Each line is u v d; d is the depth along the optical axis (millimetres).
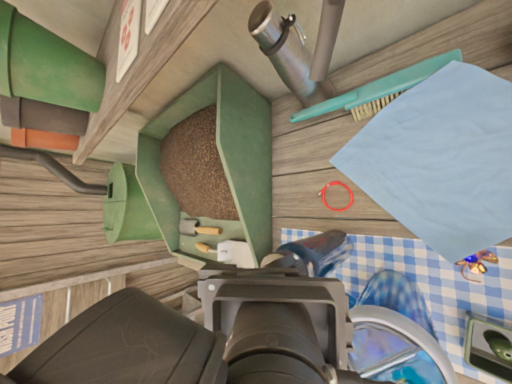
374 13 327
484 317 256
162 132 737
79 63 275
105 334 52
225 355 90
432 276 303
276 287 129
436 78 281
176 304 1700
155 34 161
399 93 349
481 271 262
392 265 338
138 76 209
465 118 290
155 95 561
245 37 372
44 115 361
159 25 153
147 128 701
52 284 1041
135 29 186
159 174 798
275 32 257
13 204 1017
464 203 285
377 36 370
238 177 423
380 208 357
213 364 56
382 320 176
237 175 420
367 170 375
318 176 443
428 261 307
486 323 242
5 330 927
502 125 266
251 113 473
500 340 243
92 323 53
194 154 567
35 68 245
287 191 496
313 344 92
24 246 1036
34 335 997
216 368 56
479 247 263
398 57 354
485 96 279
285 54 287
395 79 305
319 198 437
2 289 932
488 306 264
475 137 282
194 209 752
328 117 436
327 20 58
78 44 388
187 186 678
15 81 244
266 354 77
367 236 367
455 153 295
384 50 370
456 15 306
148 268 1528
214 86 463
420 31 335
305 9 320
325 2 55
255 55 416
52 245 1119
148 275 1522
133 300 66
